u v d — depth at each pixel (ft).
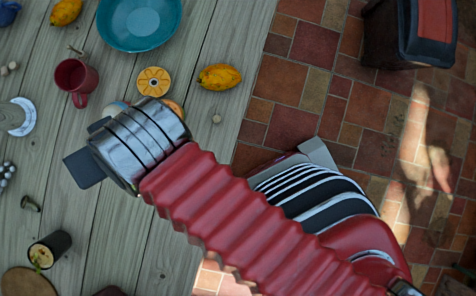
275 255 0.838
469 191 5.712
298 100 5.355
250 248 0.843
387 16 4.462
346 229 2.711
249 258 0.835
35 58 2.628
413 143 5.555
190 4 2.721
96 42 2.670
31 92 2.638
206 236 0.853
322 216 3.161
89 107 2.690
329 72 5.382
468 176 5.694
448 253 5.734
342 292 0.812
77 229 2.721
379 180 5.527
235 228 0.862
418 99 5.532
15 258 2.677
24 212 2.673
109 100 2.702
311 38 5.332
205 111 2.770
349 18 5.371
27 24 2.604
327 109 5.400
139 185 0.928
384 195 5.551
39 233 2.693
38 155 2.667
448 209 5.682
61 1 2.449
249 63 2.783
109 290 2.658
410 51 3.930
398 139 5.527
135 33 2.674
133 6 2.646
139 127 0.948
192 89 2.754
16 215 2.667
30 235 2.685
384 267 2.353
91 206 2.724
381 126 5.490
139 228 2.765
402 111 5.513
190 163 0.938
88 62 2.672
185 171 0.921
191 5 2.722
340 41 5.381
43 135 2.664
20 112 2.448
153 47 2.470
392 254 2.682
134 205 2.754
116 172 0.908
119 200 2.742
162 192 0.885
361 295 0.807
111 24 2.594
